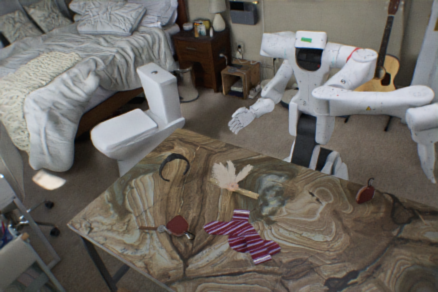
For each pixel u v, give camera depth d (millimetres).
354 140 2855
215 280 1204
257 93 3646
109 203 1568
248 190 1534
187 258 1288
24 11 3867
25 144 2764
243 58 3786
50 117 2652
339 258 1217
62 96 2700
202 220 1426
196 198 1531
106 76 2986
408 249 1215
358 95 1166
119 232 1425
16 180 2001
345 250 1240
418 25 2685
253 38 3567
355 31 2970
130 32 3473
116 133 2513
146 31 3544
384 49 2692
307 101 1637
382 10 2761
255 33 3520
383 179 2468
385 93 1134
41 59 3073
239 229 1358
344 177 2015
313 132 1723
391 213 1347
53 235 2380
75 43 3485
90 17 3620
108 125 2614
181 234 1361
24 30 3717
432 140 1062
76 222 1498
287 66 1793
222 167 1676
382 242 1249
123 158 2568
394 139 2807
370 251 1225
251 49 3660
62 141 2748
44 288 1930
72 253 2257
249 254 1272
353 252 1230
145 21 3633
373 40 2932
